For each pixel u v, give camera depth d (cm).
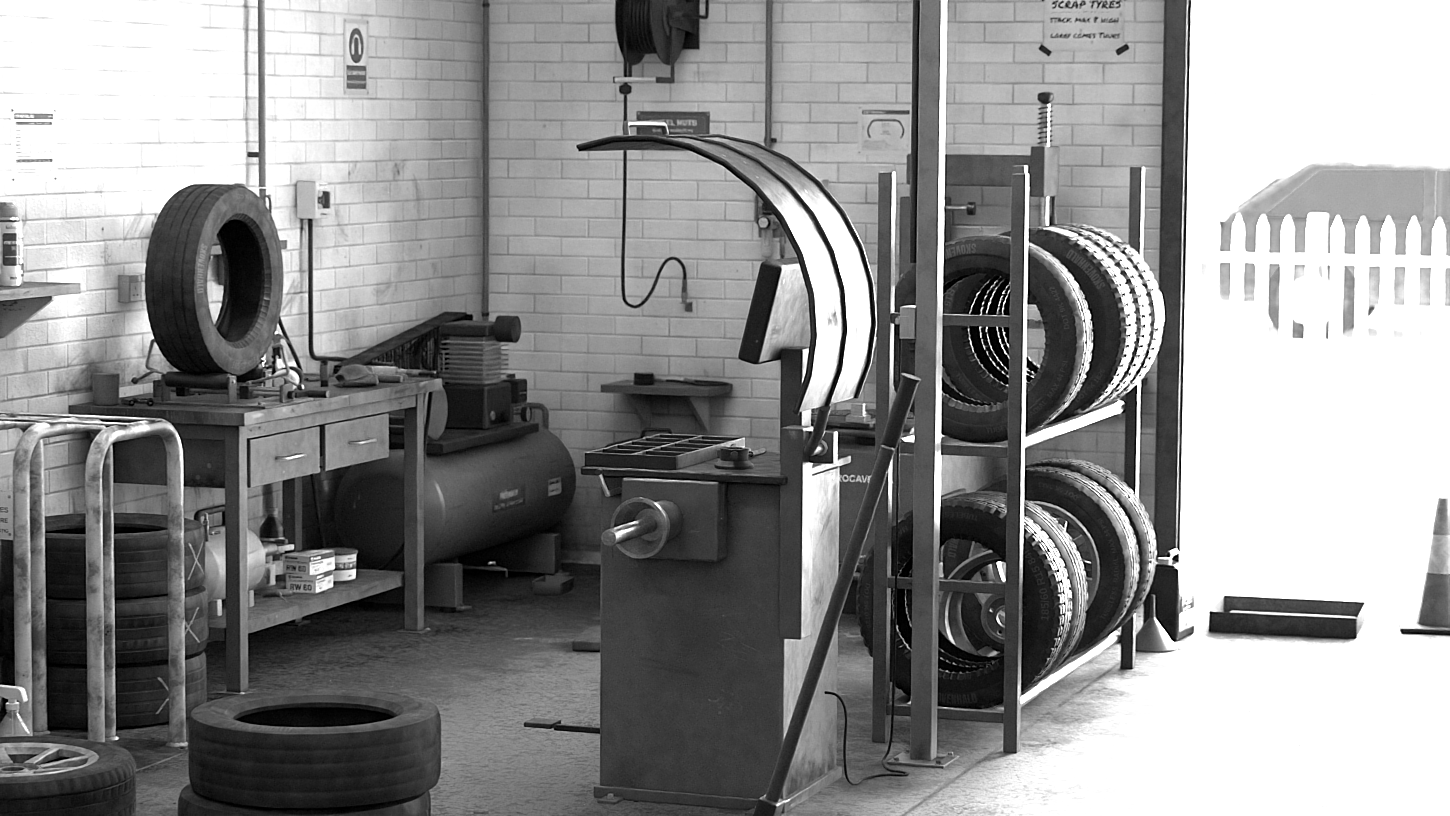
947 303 978.8
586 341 1254.2
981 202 1196.2
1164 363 1167.8
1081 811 819.3
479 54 1257.4
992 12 1188.9
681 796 823.2
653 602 822.5
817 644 694.4
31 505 901.1
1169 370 1167.4
